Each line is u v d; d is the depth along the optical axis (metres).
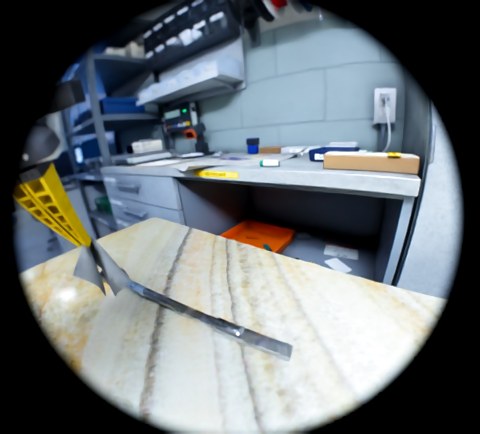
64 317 0.282
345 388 0.174
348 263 0.690
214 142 1.119
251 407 0.170
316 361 0.208
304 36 0.674
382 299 0.278
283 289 0.324
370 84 0.619
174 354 0.230
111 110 1.048
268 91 0.843
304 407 0.164
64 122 1.366
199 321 0.264
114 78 1.242
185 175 0.604
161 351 0.234
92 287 0.356
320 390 0.177
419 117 0.342
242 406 0.171
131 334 0.258
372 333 0.229
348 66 0.636
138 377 0.201
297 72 0.745
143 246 0.501
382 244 0.563
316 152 0.490
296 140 0.852
